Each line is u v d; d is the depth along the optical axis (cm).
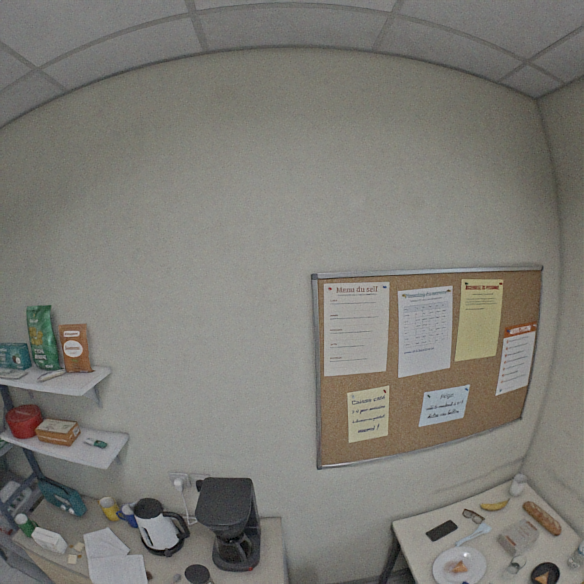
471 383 99.0
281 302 93.5
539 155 89.1
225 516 73.3
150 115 83.3
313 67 83.1
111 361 94.1
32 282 88.9
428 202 90.9
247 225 90.0
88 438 87.1
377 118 86.4
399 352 95.6
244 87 83.5
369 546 112.2
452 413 100.2
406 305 93.5
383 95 85.2
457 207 91.4
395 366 96.3
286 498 104.4
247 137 86.2
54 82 67.3
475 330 95.9
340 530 108.9
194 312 92.9
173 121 84.2
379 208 90.7
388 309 93.4
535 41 46.2
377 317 93.6
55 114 79.9
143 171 86.1
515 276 94.1
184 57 79.9
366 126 86.8
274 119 85.6
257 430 99.3
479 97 85.3
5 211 84.0
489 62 70.8
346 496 105.5
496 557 64.4
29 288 89.1
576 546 43.7
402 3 51.7
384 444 100.7
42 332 82.8
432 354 96.2
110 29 52.7
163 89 82.0
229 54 81.1
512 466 110.2
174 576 67.3
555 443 89.9
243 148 86.6
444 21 55.6
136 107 82.5
